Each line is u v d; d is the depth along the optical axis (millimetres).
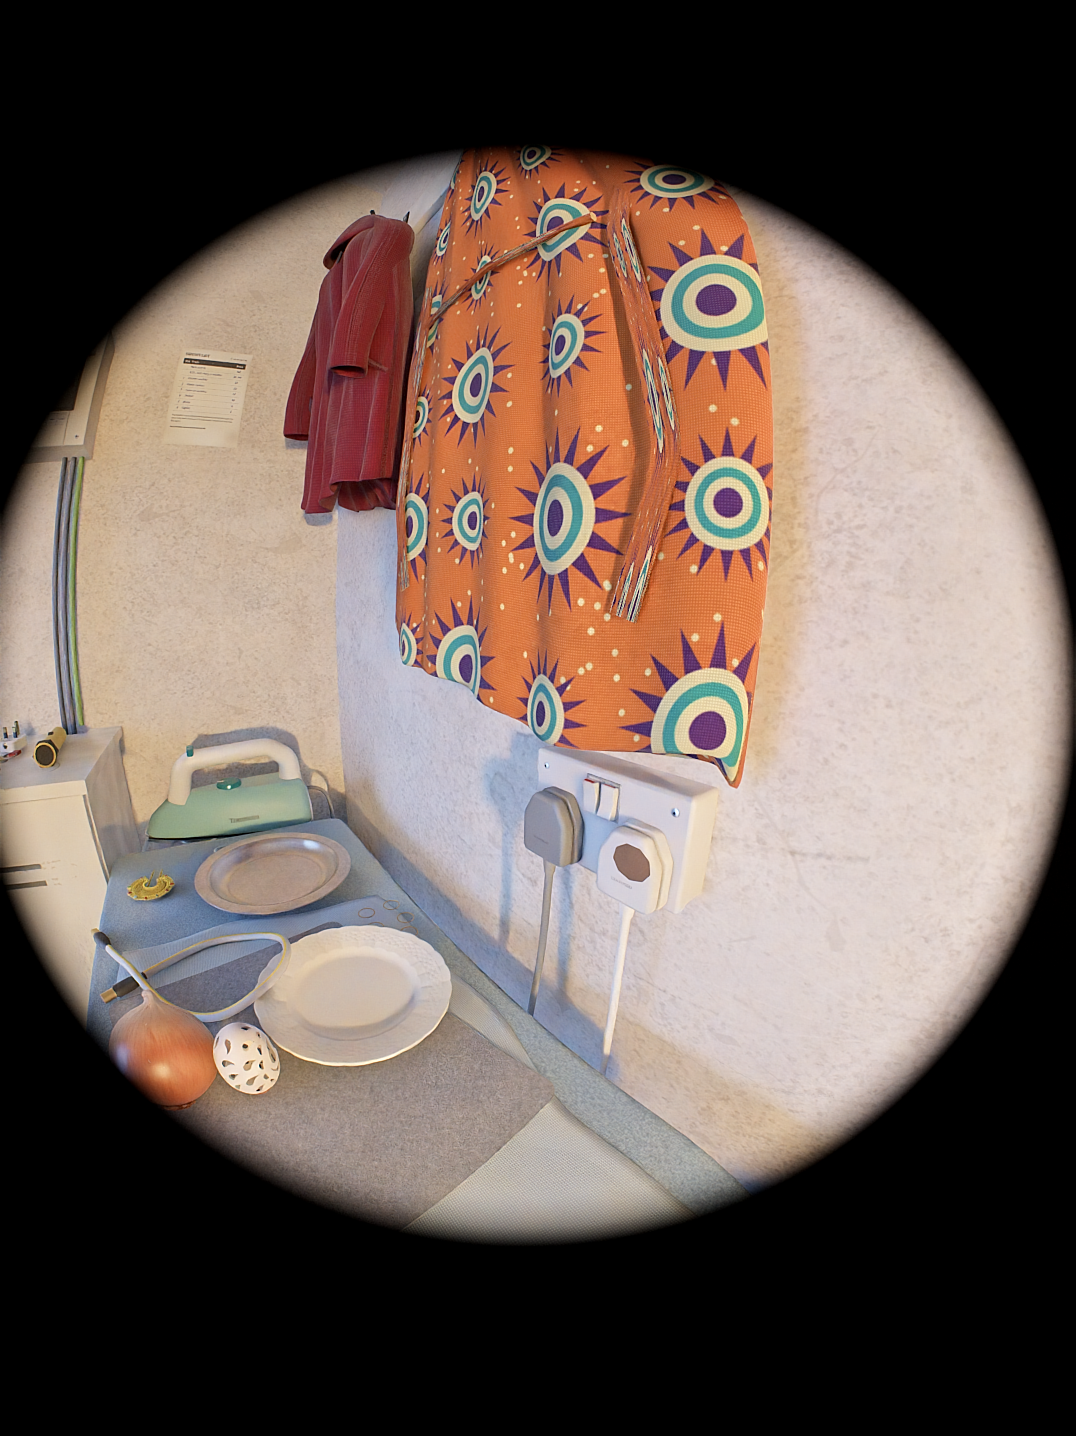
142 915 371
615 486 243
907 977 177
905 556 179
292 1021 276
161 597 664
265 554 777
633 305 206
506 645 327
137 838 661
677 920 311
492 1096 241
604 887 292
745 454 186
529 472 298
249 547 754
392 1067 259
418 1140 201
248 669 790
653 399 211
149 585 646
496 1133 211
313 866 534
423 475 415
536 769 426
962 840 162
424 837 641
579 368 241
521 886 463
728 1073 270
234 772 793
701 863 284
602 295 223
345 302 429
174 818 569
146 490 607
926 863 177
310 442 625
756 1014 256
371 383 490
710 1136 276
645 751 243
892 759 194
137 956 309
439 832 600
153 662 671
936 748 175
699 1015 294
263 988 291
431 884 642
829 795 223
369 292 438
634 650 248
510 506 308
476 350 327
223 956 345
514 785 456
